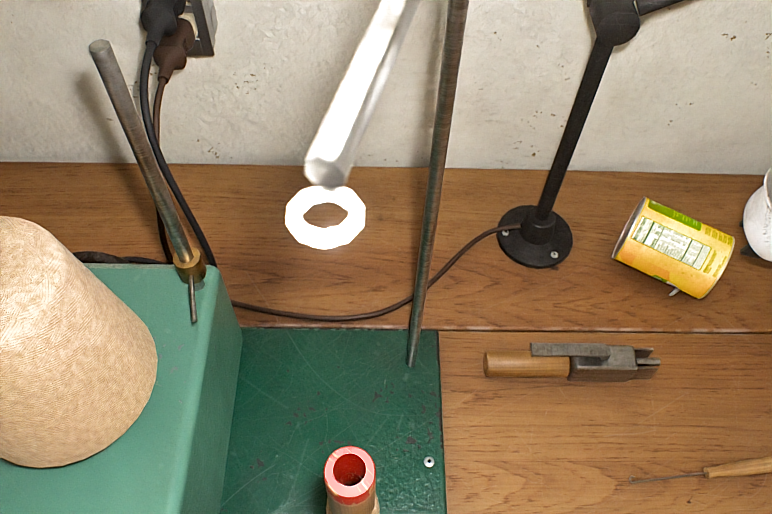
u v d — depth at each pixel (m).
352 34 0.673
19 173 0.790
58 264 0.355
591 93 0.562
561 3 0.641
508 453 0.611
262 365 0.640
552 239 0.739
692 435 0.625
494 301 0.705
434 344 0.658
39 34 0.670
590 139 0.801
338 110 0.145
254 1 0.640
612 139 0.801
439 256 0.736
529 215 0.722
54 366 0.360
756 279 0.729
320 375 0.636
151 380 0.450
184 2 0.575
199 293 0.527
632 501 0.589
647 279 0.726
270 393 0.624
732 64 0.702
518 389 0.648
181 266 0.492
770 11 0.645
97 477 0.443
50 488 0.437
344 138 0.141
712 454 0.615
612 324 0.692
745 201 0.794
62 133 0.792
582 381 0.652
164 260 0.724
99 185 0.782
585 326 0.690
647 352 0.647
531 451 0.613
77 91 0.736
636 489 0.595
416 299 0.533
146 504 0.434
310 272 0.720
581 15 0.652
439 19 0.657
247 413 0.612
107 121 0.776
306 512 0.563
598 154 0.824
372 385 0.631
